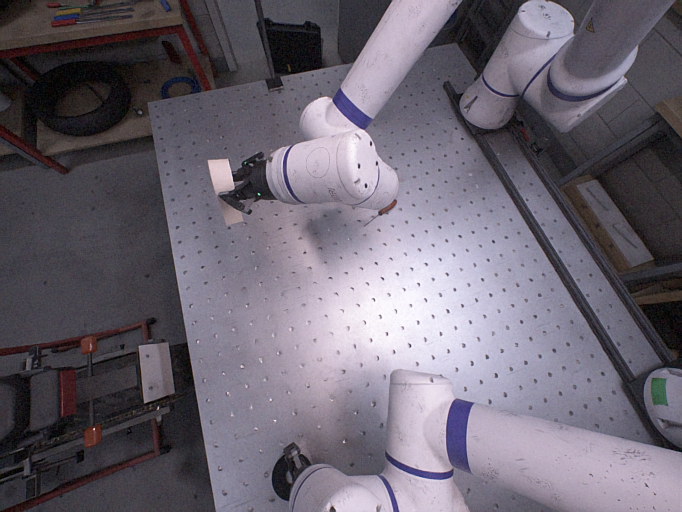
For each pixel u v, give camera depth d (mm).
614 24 452
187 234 761
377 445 621
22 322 1498
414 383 372
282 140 886
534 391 679
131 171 1846
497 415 316
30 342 1468
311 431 623
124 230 1706
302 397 645
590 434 266
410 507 324
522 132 2158
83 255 1639
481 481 610
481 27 2167
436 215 828
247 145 871
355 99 444
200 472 1325
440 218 825
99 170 1834
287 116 920
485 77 824
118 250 1662
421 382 369
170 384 911
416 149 906
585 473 242
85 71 1823
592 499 234
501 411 323
